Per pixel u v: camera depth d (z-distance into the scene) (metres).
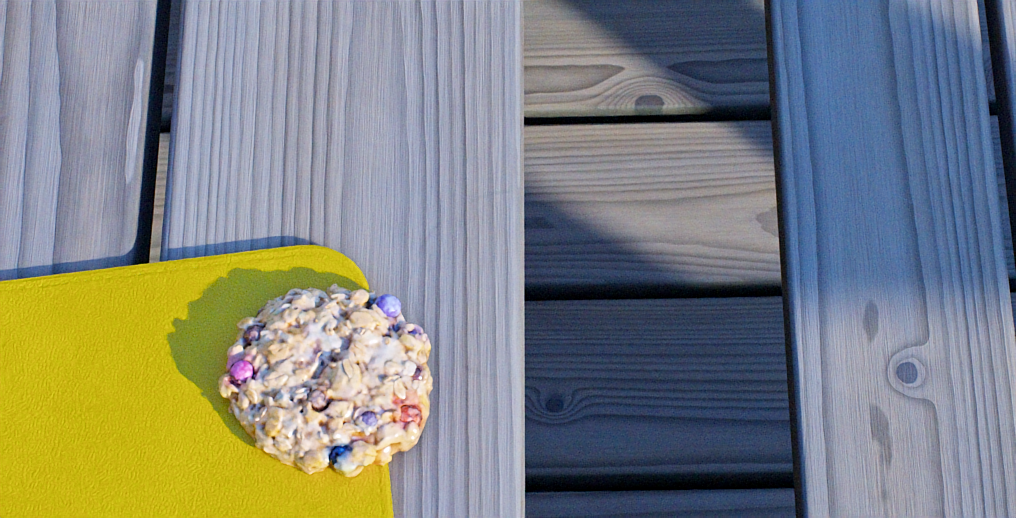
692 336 1.709
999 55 1.302
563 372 1.698
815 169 1.260
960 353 1.205
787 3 1.312
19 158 0.927
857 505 1.167
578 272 1.737
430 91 0.936
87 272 0.896
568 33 1.839
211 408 0.867
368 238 0.904
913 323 1.214
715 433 1.671
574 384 1.694
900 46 1.296
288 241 0.905
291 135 0.928
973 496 1.167
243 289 0.891
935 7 1.307
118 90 0.941
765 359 1.698
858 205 1.248
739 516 1.640
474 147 0.922
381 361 0.859
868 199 1.250
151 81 0.953
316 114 0.932
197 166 0.923
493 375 0.875
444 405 0.869
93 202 0.916
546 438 1.674
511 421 0.865
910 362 1.203
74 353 0.880
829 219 1.245
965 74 1.285
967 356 1.204
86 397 0.871
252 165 0.922
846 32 1.301
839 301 1.221
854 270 1.230
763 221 1.752
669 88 1.811
